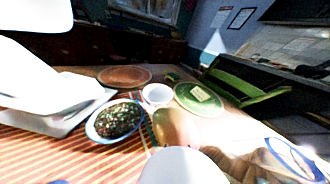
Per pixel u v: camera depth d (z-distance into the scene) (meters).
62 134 0.160
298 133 0.902
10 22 0.094
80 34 1.095
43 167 0.129
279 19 0.859
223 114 0.312
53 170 0.128
